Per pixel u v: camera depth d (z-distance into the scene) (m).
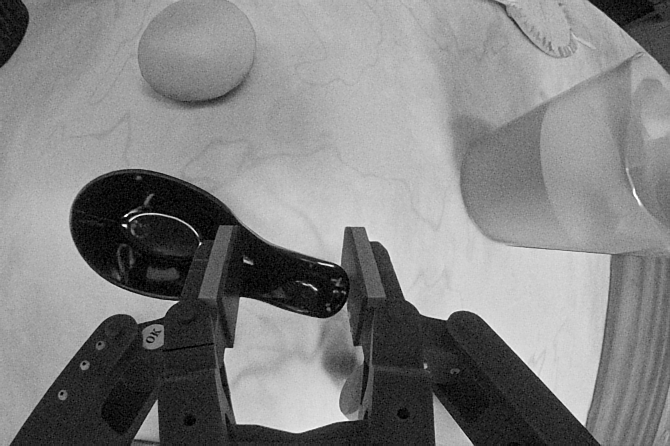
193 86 0.136
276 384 0.168
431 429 0.054
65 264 0.136
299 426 0.171
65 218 0.136
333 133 0.181
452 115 0.205
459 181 0.205
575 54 0.257
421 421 0.055
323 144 0.180
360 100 0.187
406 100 0.196
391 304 0.087
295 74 0.176
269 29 0.171
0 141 0.120
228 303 0.091
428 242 0.197
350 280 0.108
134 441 0.140
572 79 0.251
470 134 0.209
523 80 0.229
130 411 0.068
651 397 0.280
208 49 0.130
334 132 0.182
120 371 0.061
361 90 0.187
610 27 0.292
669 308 0.287
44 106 0.130
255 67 0.169
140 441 0.142
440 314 0.199
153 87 0.134
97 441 0.052
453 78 0.207
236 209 0.165
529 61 0.233
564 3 0.245
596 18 0.281
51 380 0.128
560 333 0.234
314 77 0.179
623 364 0.249
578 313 0.241
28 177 0.128
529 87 0.230
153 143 0.152
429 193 0.198
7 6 0.093
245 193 0.167
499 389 0.067
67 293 0.135
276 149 0.172
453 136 0.205
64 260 0.135
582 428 0.057
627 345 0.250
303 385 0.173
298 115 0.176
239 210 0.166
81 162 0.139
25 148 0.127
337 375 0.179
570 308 0.238
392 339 0.077
